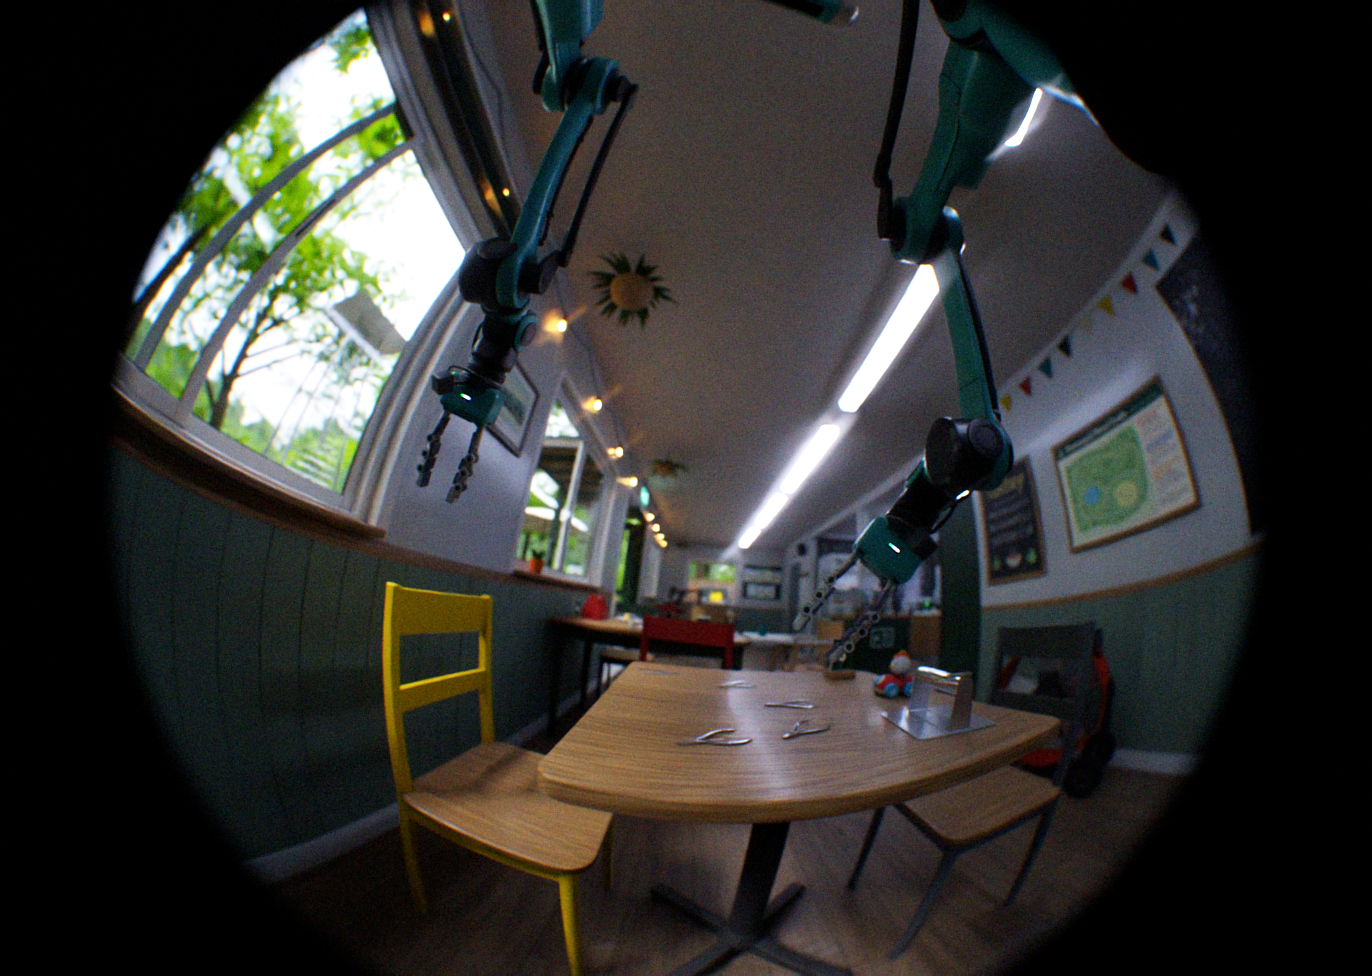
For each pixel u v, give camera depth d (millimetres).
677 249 1371
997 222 765
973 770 208
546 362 1535
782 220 1147
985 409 275
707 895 524
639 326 1914
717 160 914
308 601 424
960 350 309
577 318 1799
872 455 3123
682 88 618
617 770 263
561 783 222
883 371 1971
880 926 276
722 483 4370
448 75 283
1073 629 432
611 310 1505
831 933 304
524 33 301
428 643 838
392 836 399
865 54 341
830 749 330
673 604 5899
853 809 210
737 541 7958
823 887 508
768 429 2945
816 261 1321
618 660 2348
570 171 961
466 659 1034
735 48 438
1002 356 1494
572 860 318
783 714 487
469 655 1056
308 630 410
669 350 2108
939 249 296
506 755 624
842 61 401
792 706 526
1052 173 375
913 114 506
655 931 364
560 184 299
